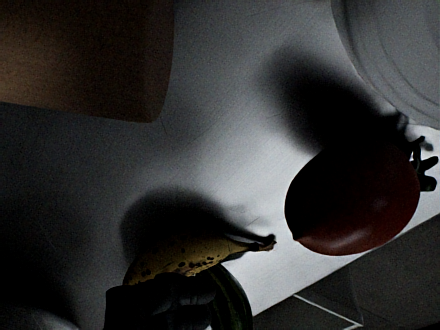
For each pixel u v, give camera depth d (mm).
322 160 185
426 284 1809
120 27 127
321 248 185
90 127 228
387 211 170
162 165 244
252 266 316
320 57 181
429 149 212
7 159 256
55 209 290
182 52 187
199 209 271
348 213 170
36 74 139
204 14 173
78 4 129
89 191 270
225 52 185
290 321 966
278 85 194
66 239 318
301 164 230
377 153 177
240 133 219
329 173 177
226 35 179
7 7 131
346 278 816
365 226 171
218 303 287
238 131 218
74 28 129
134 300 197
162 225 289
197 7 171
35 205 289
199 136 224
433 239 1571
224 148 228
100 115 156
